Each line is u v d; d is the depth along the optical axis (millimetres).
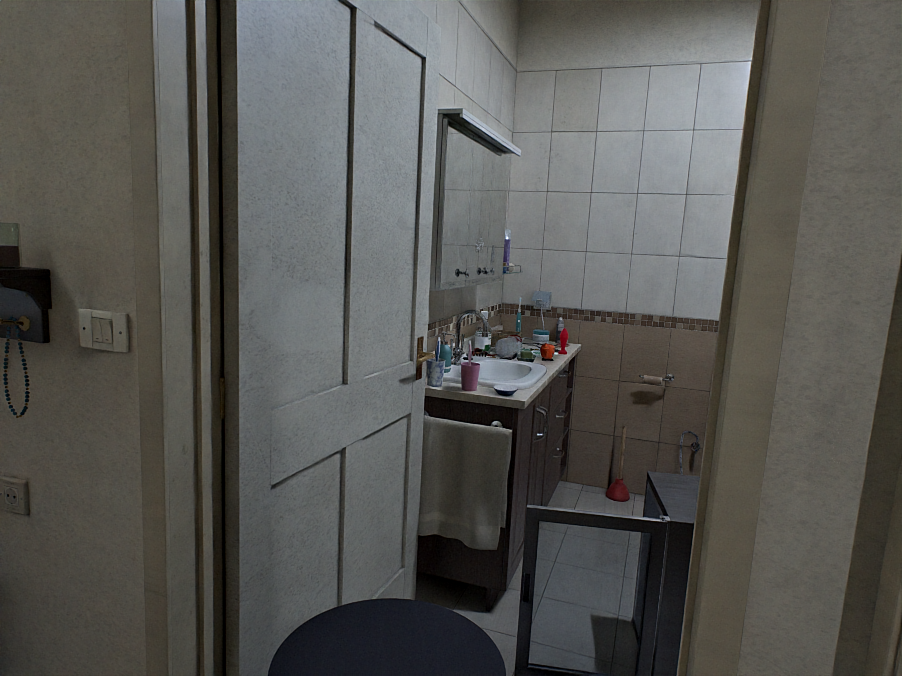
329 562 1748
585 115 3444
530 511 1919
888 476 787
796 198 768
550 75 3478
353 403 1748
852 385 787
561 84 3465
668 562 1878
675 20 3240
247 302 1294
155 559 1219
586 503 3459
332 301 1617
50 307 1234
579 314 3603
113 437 1230
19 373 1295
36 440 1305
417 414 2170
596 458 3684
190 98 1151
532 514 1919
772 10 799
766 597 856
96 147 1145
